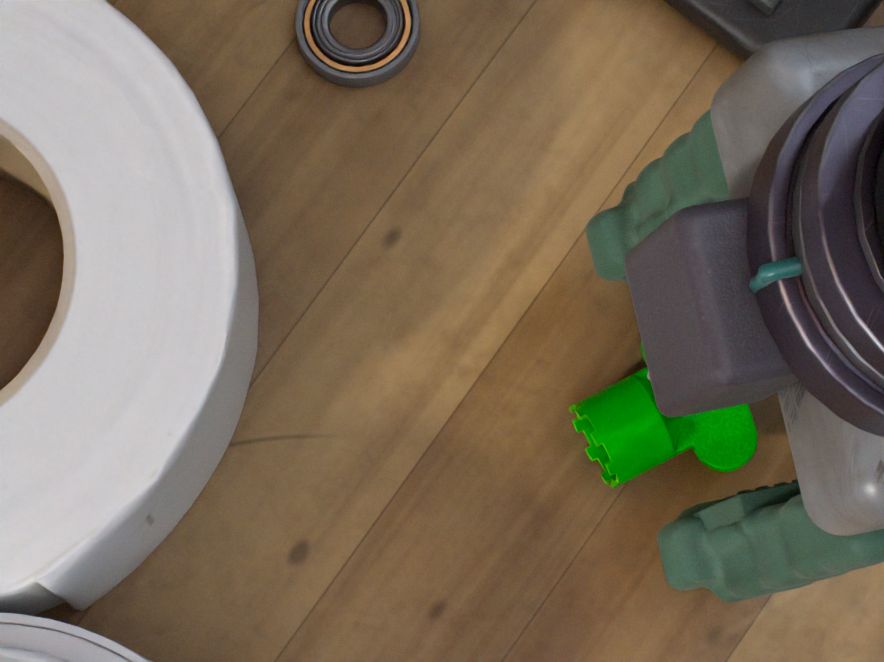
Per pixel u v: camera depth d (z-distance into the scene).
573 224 0.577
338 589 0.557
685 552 0.509
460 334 0.571
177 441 0.510
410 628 0.555
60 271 0.574
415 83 0.585
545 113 0.583
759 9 0.573
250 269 0.551
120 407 0.512
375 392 0.568
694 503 0.562
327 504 0.562
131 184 0.524
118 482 0.508
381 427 0.566
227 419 0.547
